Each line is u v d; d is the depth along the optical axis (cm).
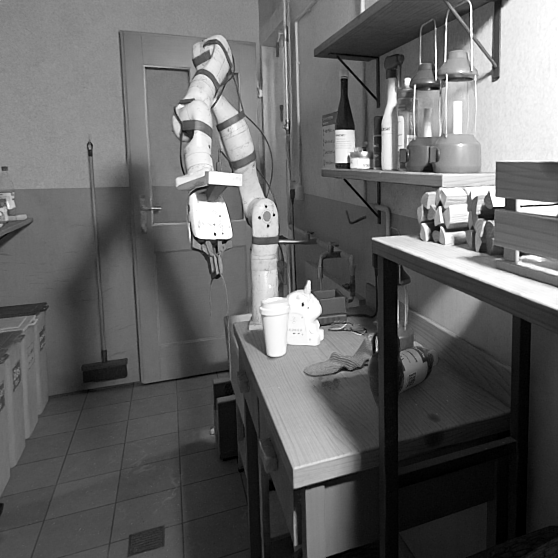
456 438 111.8
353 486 104.1
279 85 407.2
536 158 109.0
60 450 298.8
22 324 310.6
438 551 160.4
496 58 119.4
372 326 178.2
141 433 317.2
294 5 296.5
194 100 137.1
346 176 163.1
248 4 400.8
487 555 94.5
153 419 334.4
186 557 217.8
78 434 316.3
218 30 393.3
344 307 180.9
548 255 58.7
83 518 241.8
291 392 127.6
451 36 138.3
